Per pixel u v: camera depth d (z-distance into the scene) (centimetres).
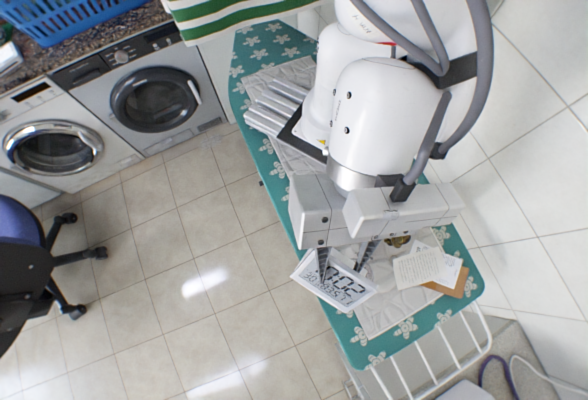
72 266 133.9
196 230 143.8
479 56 9.4
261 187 153.0
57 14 70.3
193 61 110.7
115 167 148.2
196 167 156.7
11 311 70.9
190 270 136.2
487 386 51.9
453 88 18.4
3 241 66.7
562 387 48.5
